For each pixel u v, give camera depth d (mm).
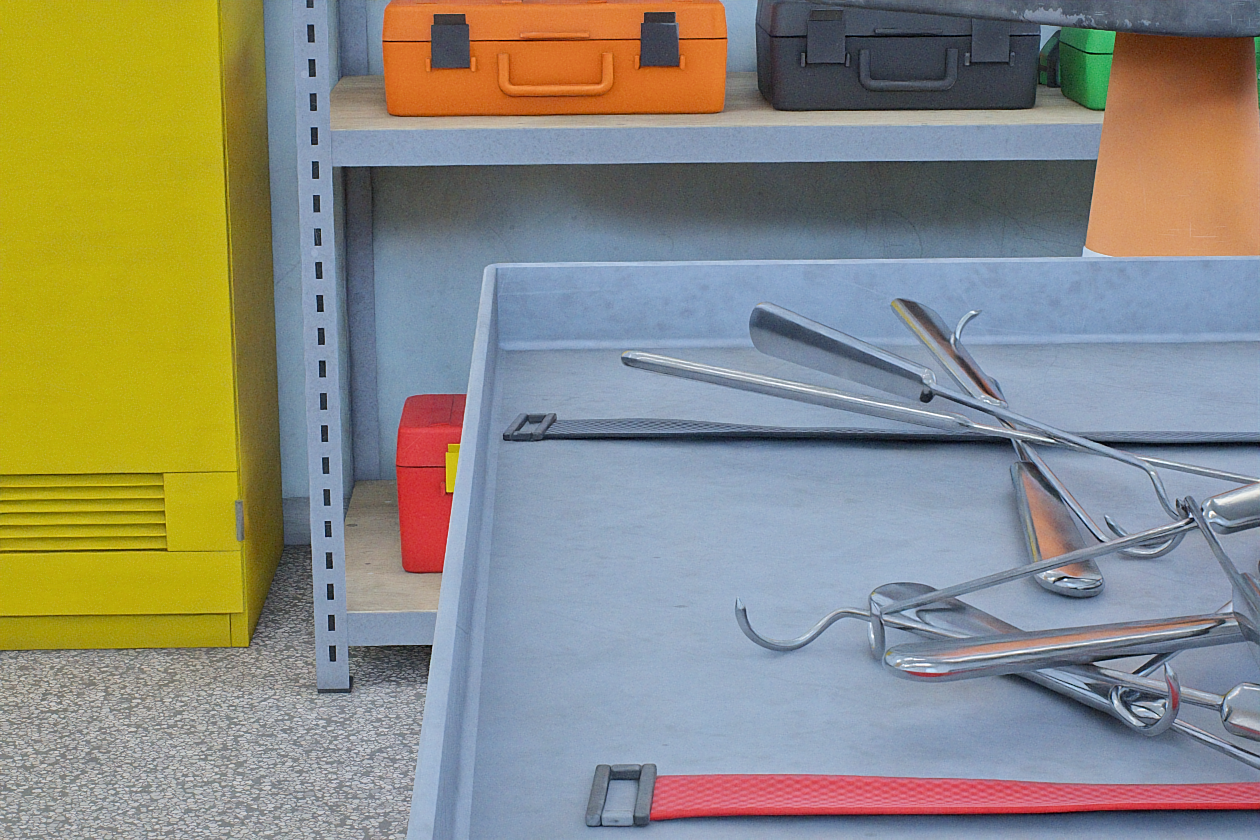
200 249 2931
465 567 539
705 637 566
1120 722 511
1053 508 644
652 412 779
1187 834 454
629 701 525
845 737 504
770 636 566
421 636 2899
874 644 552
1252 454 724
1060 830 457
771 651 556
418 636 2899
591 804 464
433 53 2829
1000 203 3426
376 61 3352
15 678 2964
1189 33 943
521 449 735
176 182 2912
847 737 504
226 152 2927
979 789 471
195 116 2894
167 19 2866
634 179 3402
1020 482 665
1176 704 479
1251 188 1100
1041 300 877
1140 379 821
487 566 620
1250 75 1095
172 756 2716
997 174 3416
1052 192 3425
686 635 567
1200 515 594
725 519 661
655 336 875
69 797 2602
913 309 800
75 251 2927
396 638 2899
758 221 3421
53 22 2863
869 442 741
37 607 3029
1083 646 504
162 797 2602
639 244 3423
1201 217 1091
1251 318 881
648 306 873
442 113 2860
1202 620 528
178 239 2928
